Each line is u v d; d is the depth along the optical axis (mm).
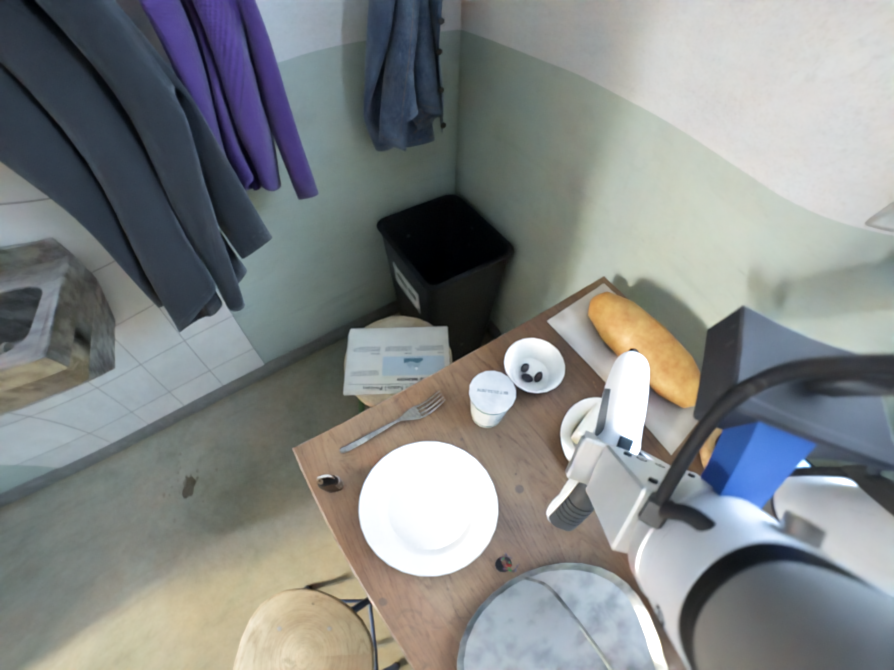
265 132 680
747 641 74
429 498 548
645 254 763
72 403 960
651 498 133
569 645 405
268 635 594
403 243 1339
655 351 627
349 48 800
